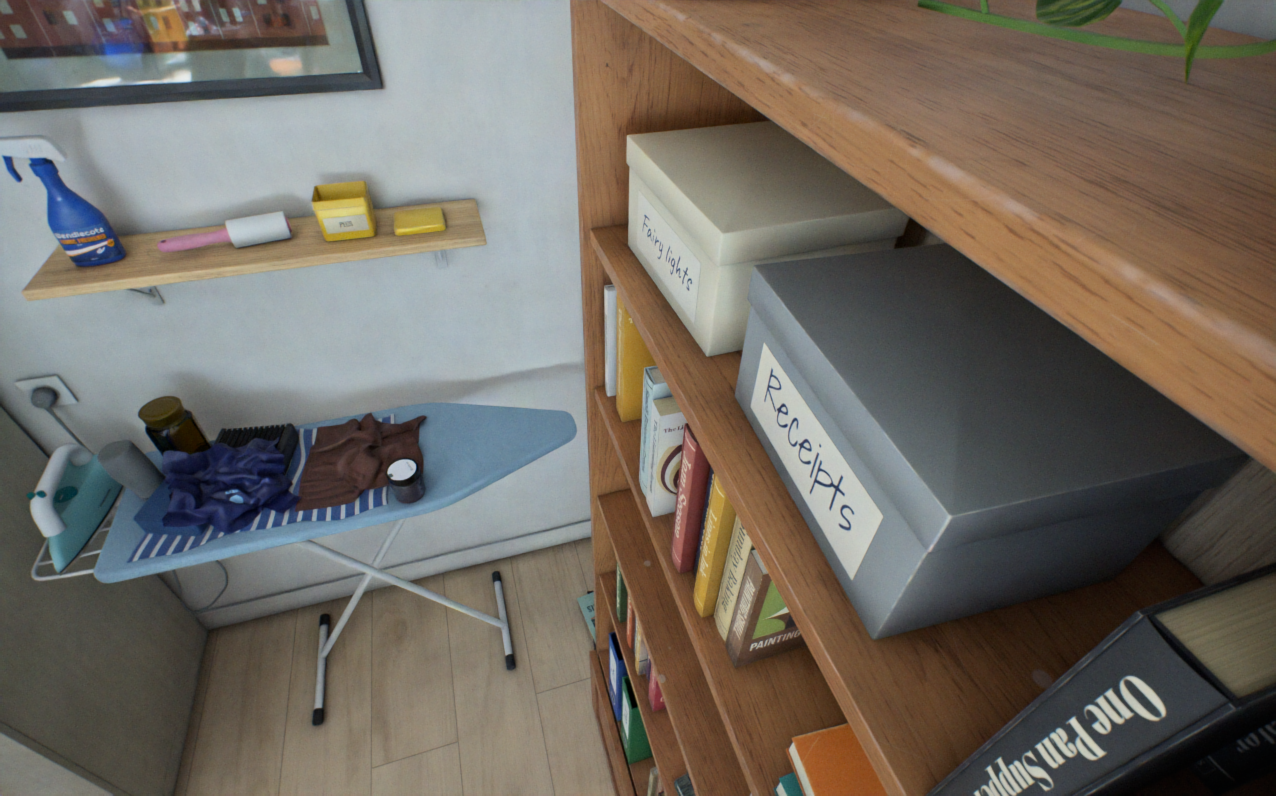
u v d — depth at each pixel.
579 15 0.619
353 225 1.197
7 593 1.266
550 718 1.853
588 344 0.899
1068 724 0.217
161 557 1.239
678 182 0.567
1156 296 0.136
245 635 2.026
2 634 1.235
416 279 1.456
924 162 0.194
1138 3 0.404
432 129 1.252
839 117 0.229
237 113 1.135
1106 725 0.202
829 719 0.597
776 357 0.446
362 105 1.187
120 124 1.094
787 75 0.260
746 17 0.346
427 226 1.237
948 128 0.210
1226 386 0.126
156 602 1.774
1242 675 0.175
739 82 0.297
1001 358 0.377
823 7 0.374
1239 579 0.195
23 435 1.392
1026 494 0.296
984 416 0.337
